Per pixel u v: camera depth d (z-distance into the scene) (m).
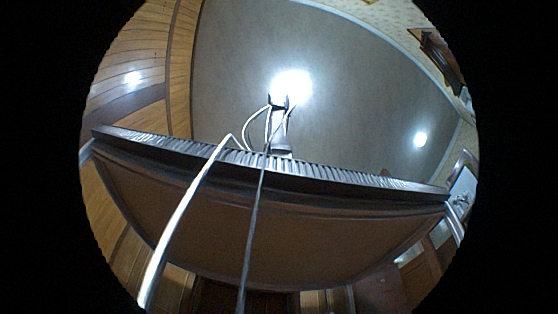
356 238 0.370
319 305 0.885
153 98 1.196
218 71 1.876
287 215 0.235
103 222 0.545
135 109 0.959
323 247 0.393
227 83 1.980
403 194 0.242
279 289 0.681
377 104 2.028
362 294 0.700
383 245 0.431
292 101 2.116
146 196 0.313
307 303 0.903
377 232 0.361
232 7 1.342
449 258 0.737
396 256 0.455
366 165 2.674
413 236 0.404
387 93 1.904
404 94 1.856
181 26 1.127
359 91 1.955
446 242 0.983
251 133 2.411
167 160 0.212
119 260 0.579
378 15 0.907
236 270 0.580
